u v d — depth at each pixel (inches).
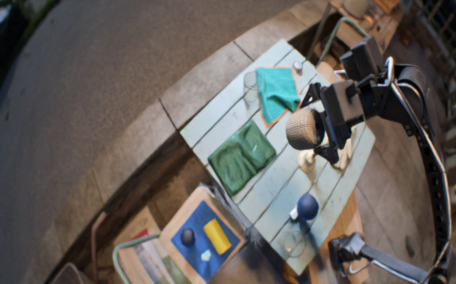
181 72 66.18
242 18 76.27
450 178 45.26
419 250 44.11
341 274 24.52
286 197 25.52
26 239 39.34
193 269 31.12
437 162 5.19
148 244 40.92
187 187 53.56
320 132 13.39
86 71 68.69
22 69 80.63
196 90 40.65
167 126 37.97
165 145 39.94
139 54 69.86
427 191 52.22
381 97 7.81
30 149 54.96
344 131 10.95
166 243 32.40
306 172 26.61
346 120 6.91
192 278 30.54
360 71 8.90
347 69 9.81
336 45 52.04
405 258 44.16
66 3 107.90
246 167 26.33
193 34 72.67
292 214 24.15
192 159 56.11
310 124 12.97
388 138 60.06
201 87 40.90
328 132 11.67
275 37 46.42
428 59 85.57
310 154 24.95
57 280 23.53
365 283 43.36
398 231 48.10
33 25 107.72
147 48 70.80
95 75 67.41
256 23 75.33
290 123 14.36
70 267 26.15
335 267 25.00
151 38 72.78
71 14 94.02
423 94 5.30
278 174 26.49
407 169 55.60
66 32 84.57
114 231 46.22
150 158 36.93
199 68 42.56
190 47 70.18
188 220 33.94
